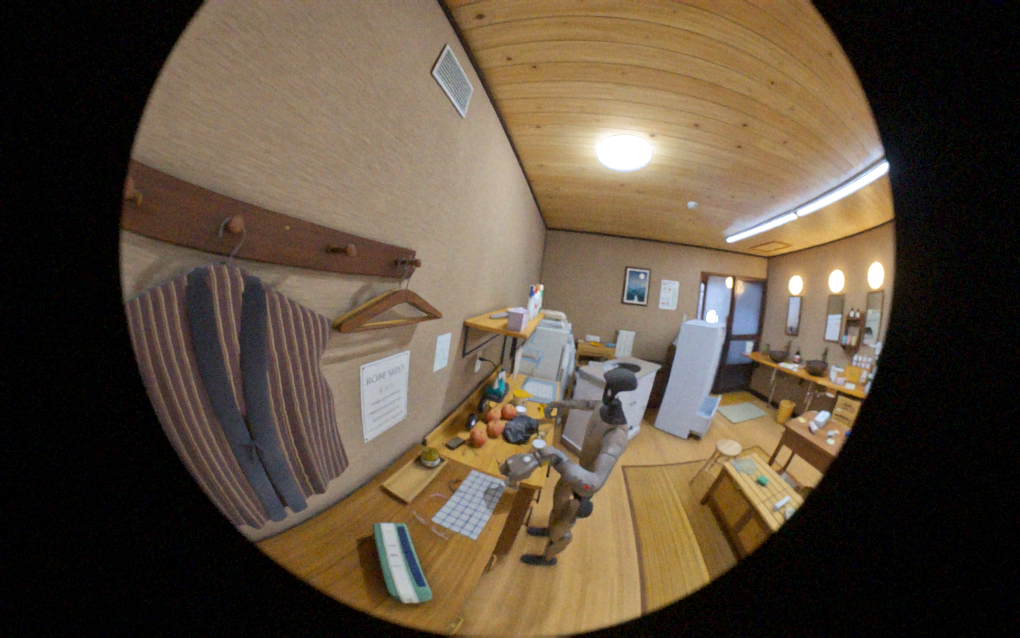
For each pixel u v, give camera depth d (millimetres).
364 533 167
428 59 508
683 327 1939
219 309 112
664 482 908
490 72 806
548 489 1067
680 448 1292
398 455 520
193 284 79
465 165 846
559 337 1629
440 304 785
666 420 1709
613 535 531
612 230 2971
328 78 263
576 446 1530
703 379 1545
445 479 472
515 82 851
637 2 349
